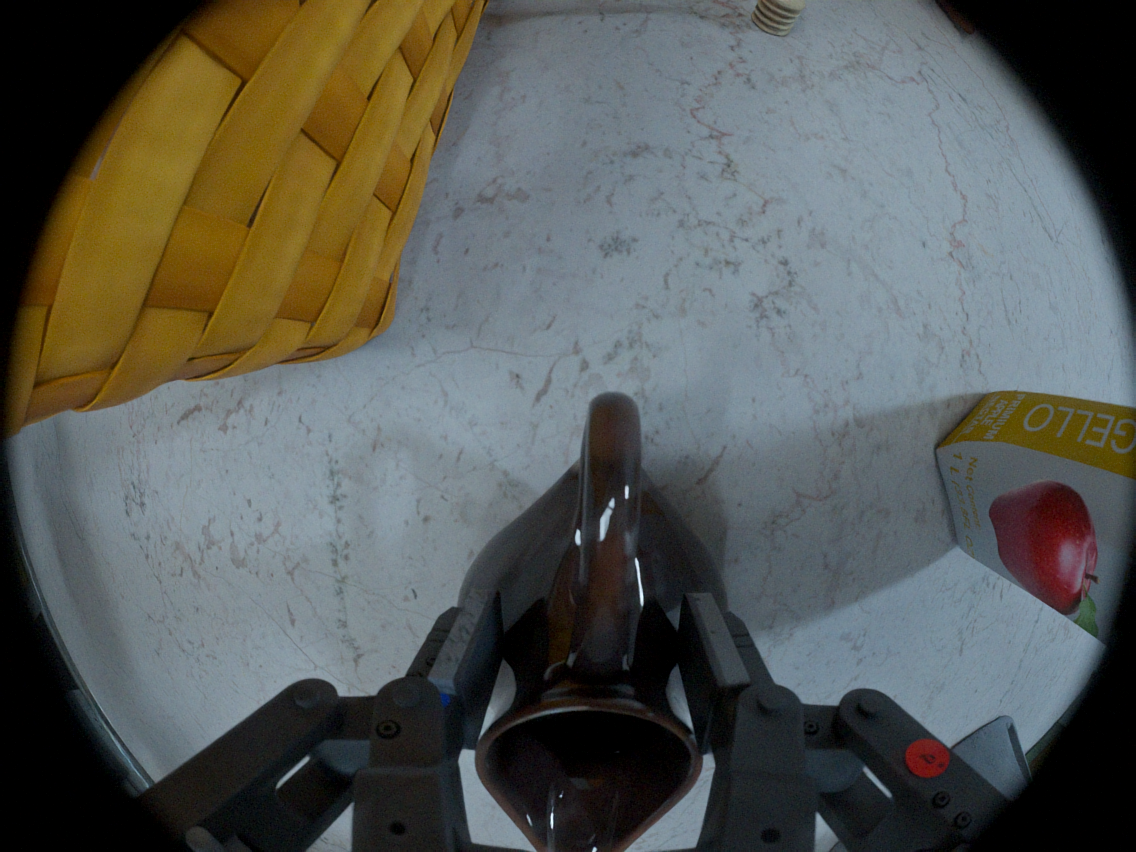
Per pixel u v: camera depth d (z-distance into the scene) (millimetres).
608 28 128
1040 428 90
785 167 135
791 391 149
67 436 172
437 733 55
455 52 101
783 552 159
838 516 155
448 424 156
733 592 162
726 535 158
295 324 89
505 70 133
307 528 166
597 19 127
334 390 156
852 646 165
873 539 156
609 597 73
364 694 179
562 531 107
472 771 185
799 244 140
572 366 151
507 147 139
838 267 141
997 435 111
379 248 108
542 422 154
